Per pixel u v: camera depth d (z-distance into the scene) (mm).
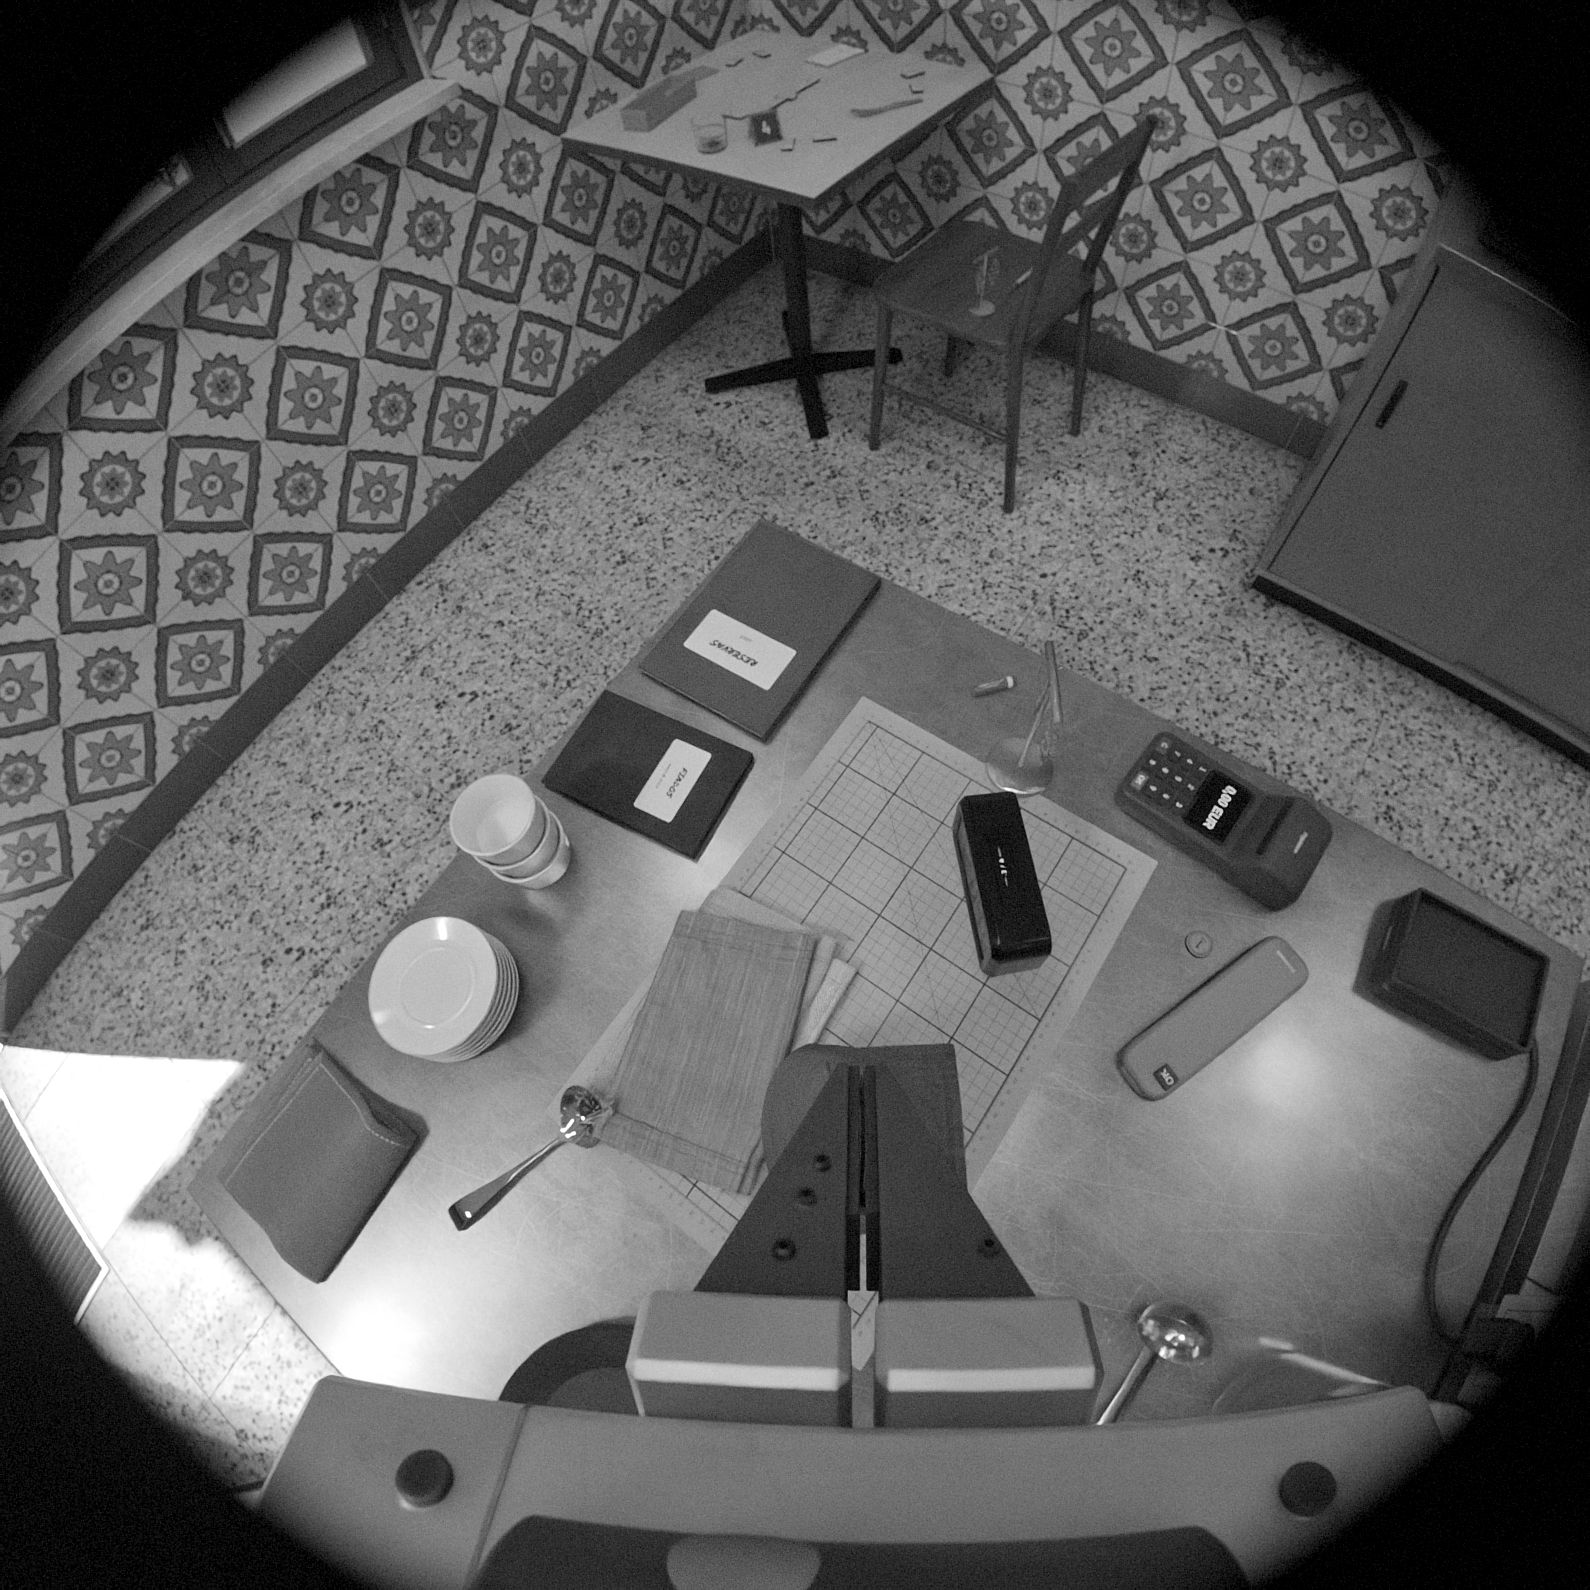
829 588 782
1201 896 639
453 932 618
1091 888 645
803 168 1397
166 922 1630
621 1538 61
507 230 1682
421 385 1726
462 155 1489
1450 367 1126
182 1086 1471
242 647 1675
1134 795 653
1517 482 1187
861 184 2100
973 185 1920
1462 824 1524
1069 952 624
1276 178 1488
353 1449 73
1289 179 1473
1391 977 567
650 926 661
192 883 1667
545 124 1598
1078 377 1894
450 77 1360
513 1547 57
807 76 1598
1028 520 1935
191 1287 1302
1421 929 589
